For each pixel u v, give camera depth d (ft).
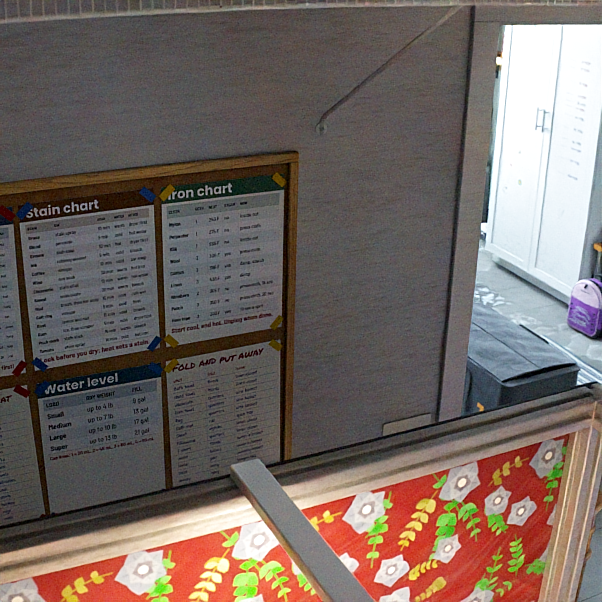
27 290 4.822
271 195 5.249
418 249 5.874
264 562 3.715
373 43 5.214
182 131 4.917
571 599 4.562
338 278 5.690
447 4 3.681
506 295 18.911
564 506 4.373
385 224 5.696
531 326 17.596
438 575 4.220
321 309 5.718
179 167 4.927
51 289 4.879
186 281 5.213
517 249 19.445
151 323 5.212
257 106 5.051
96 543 3.202
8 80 4.423
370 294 5.838
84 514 3.229
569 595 4.544
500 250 19.950
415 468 3.713
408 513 3.977
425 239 5.869
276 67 5.015
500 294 18.949
